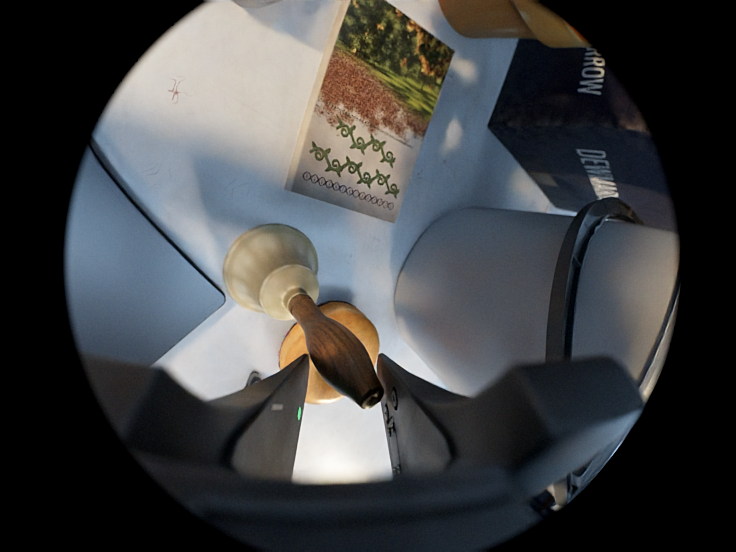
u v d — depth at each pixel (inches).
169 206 6.93
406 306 11.80
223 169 7.41
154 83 5.75
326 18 7.42
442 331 9.83
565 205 18.02
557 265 6.51
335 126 8.03
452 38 10.03
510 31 8.24
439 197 12.44
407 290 11.73
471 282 9.14
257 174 7.97
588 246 6.80
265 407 2.63
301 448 12.84
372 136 8.75
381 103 8.51
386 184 9.60
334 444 14.14
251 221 8.31
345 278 10.99
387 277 12.26
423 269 11.16
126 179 6.13
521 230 9.17
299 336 9.08
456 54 10.39
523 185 16.11
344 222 10.14
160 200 6.76
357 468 16.26
